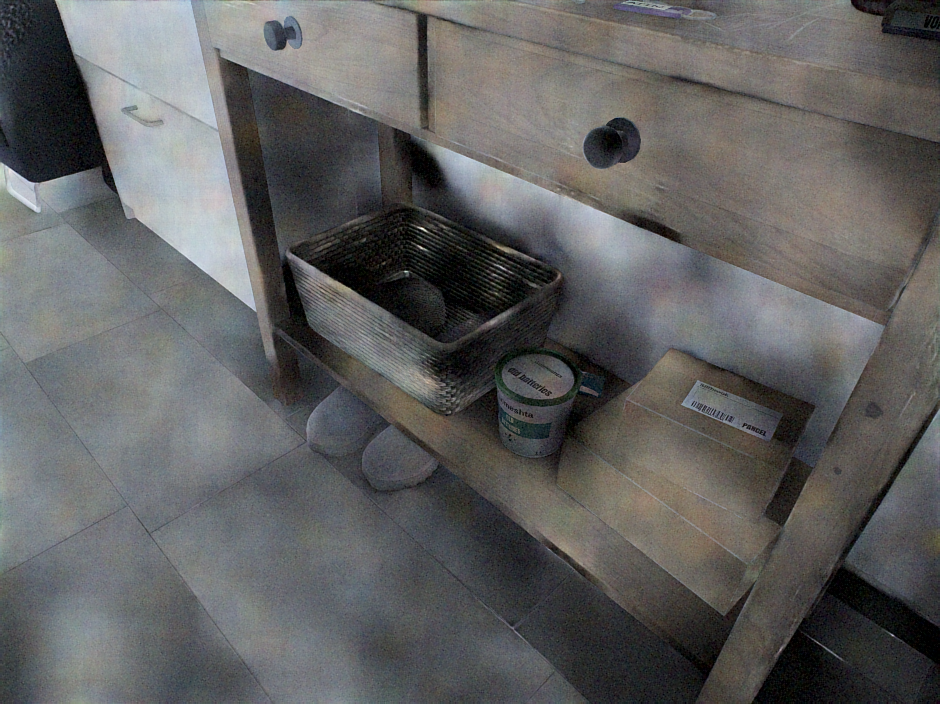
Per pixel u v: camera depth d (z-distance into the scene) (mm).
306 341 1150
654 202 504
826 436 910
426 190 1306
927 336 411
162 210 1674
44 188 2072
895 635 956
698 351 1002
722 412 748
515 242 1188
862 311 438
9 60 1677
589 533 845
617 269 1047
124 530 1072
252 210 1054
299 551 1048
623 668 912
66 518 1088
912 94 349
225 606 971
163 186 1595
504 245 1122
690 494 770
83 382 1355
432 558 1043
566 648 932
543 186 590
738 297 915
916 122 353
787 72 387
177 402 1314
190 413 1290
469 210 1240
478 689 885
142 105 1471
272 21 721
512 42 536
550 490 899
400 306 1151
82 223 1896
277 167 1296
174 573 1012
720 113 439
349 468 1187
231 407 1306
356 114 1365
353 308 1014
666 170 486
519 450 939
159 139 1485
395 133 1190
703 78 424
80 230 1863
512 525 1097
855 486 489
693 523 737
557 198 1073
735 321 935
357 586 1001
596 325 1131
